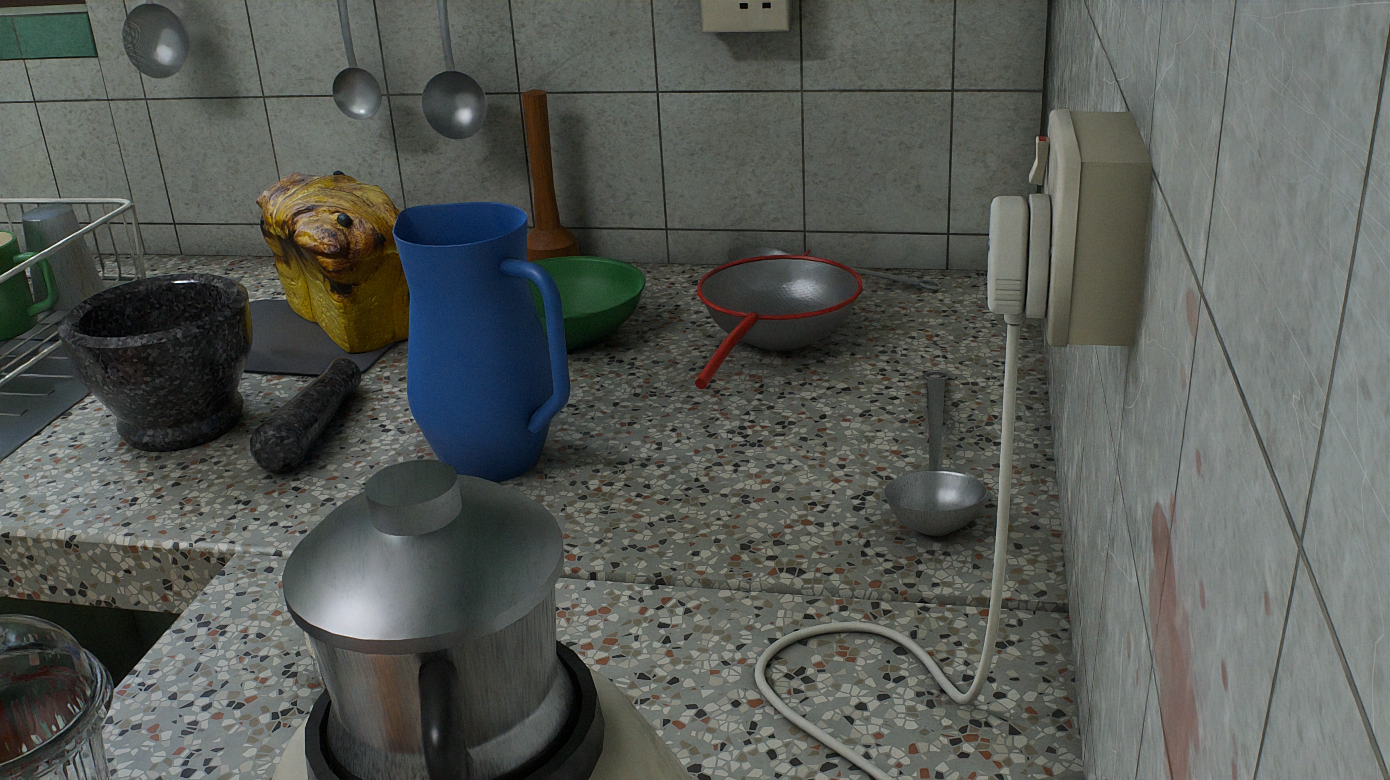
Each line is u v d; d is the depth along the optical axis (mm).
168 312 1148
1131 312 565
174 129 1468
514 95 1370
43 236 1297
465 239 1011
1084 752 694
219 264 1505
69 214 1311
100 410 1169
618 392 1144
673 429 1076
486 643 434
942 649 798
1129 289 561
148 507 1006
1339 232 264
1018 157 1295
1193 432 420
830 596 861
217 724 769
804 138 1330
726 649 810
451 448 988
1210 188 406
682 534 932
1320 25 282
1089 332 573
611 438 1068
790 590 867
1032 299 579
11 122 1507
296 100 1422
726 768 715
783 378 1151
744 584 874
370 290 1220
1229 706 347
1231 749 342
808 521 938
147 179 1505
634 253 1425
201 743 754
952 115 1289
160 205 1517
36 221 1291
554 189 1370
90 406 1178
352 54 1327
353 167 1445
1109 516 635
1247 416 342
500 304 950
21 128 1508
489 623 426
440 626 421
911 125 1302
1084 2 874
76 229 1320
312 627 429
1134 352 569
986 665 695
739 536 925
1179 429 447
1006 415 631
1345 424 255
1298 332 294
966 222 1335
